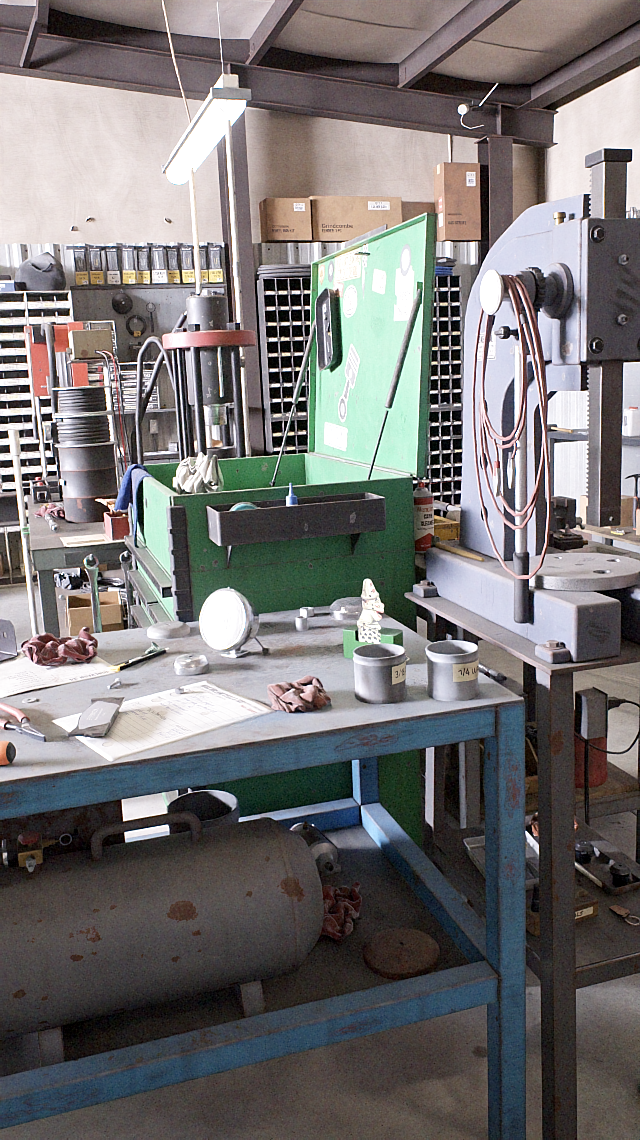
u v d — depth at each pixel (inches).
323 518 78.82
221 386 128.26
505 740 58.17
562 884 64.31
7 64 258.72
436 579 82.64
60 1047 57.71
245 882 59.01
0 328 271.94
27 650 69.26
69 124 274.70
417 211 310.32
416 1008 59.81
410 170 307.10
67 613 137.89
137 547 102.13
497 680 126.28
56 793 50.41
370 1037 80.20
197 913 57.63
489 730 57.74
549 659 62.56
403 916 71.61
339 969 65.59
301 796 88.07
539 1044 78.45
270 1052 57.20
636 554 97.91
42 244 273.16
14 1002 54.56
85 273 275.49
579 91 293.81
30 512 153.45
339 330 107.16
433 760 82.22
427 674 59.45
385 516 80.56
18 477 179.60
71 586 156.81
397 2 245.82
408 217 309.80
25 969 54.58
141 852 60.05
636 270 61.58
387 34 268.19
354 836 84.35
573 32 261.07
